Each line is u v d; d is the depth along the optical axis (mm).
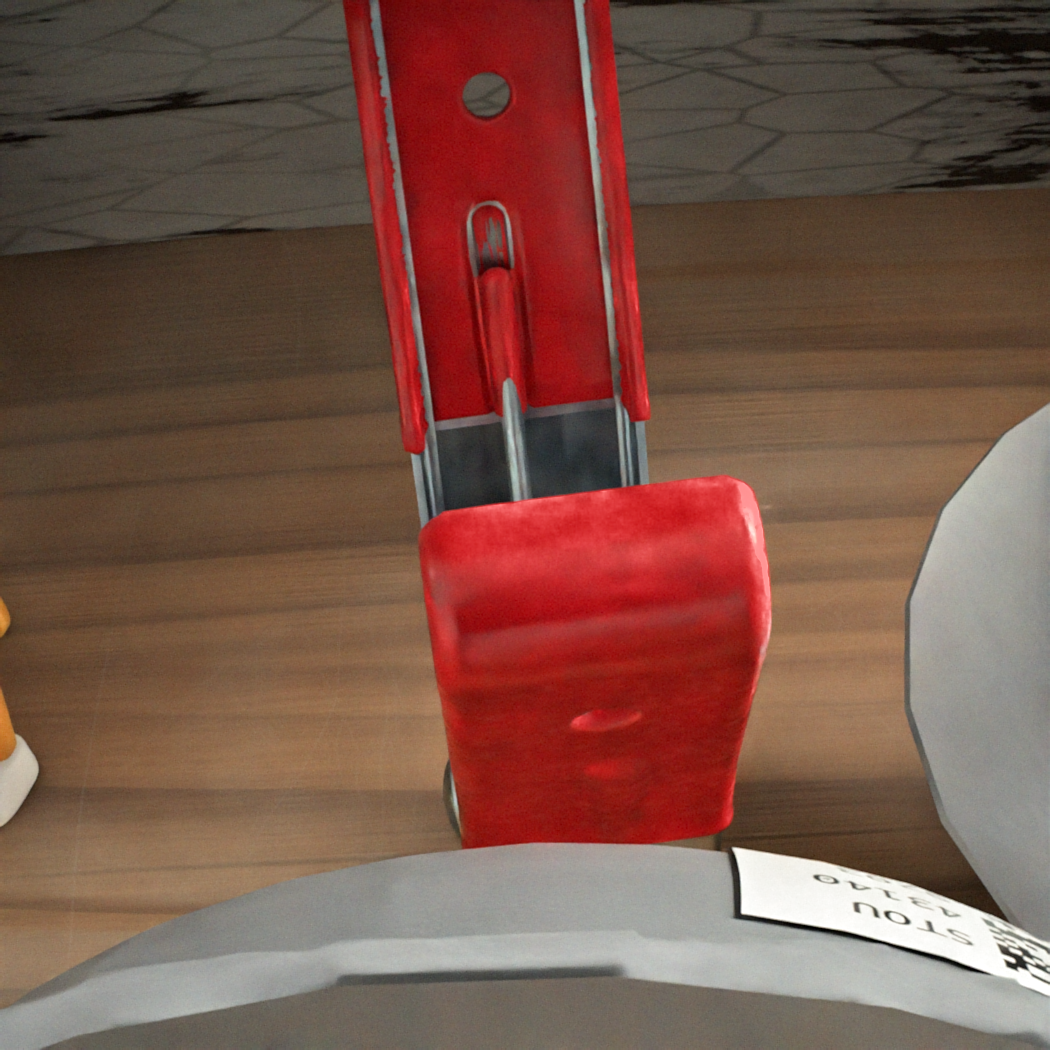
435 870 100
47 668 378
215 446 409
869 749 355
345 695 370
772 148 566
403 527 392
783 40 539
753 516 174
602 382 266
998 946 96
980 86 550
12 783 357
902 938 92
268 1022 50
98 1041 51
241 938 95
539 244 255
